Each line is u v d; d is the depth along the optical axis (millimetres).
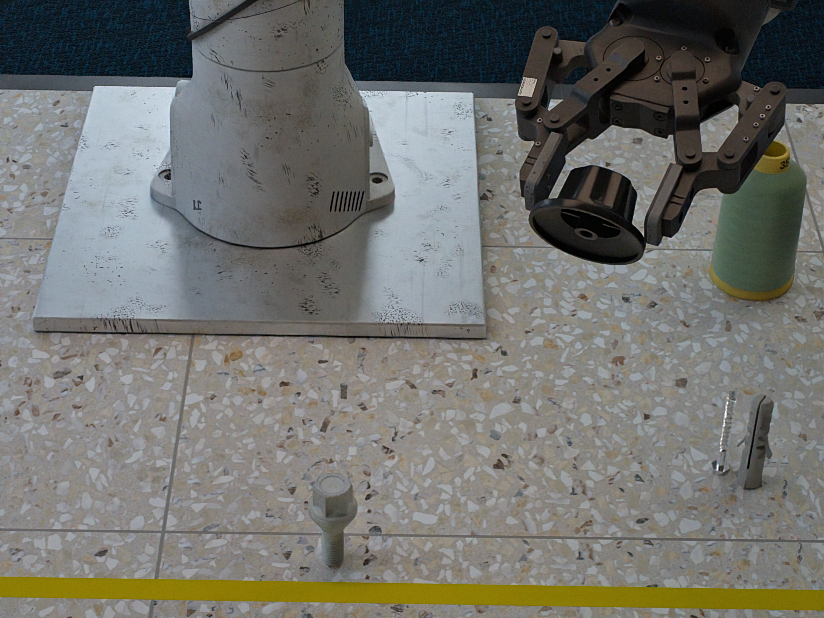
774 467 1209
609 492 1186
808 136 1534
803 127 1545
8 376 1265
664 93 941
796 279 1374
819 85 3171
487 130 1531
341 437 1223
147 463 1199
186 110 1356
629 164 1494
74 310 1304
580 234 925
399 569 1128
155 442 1215
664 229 906
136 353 1288
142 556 1132
